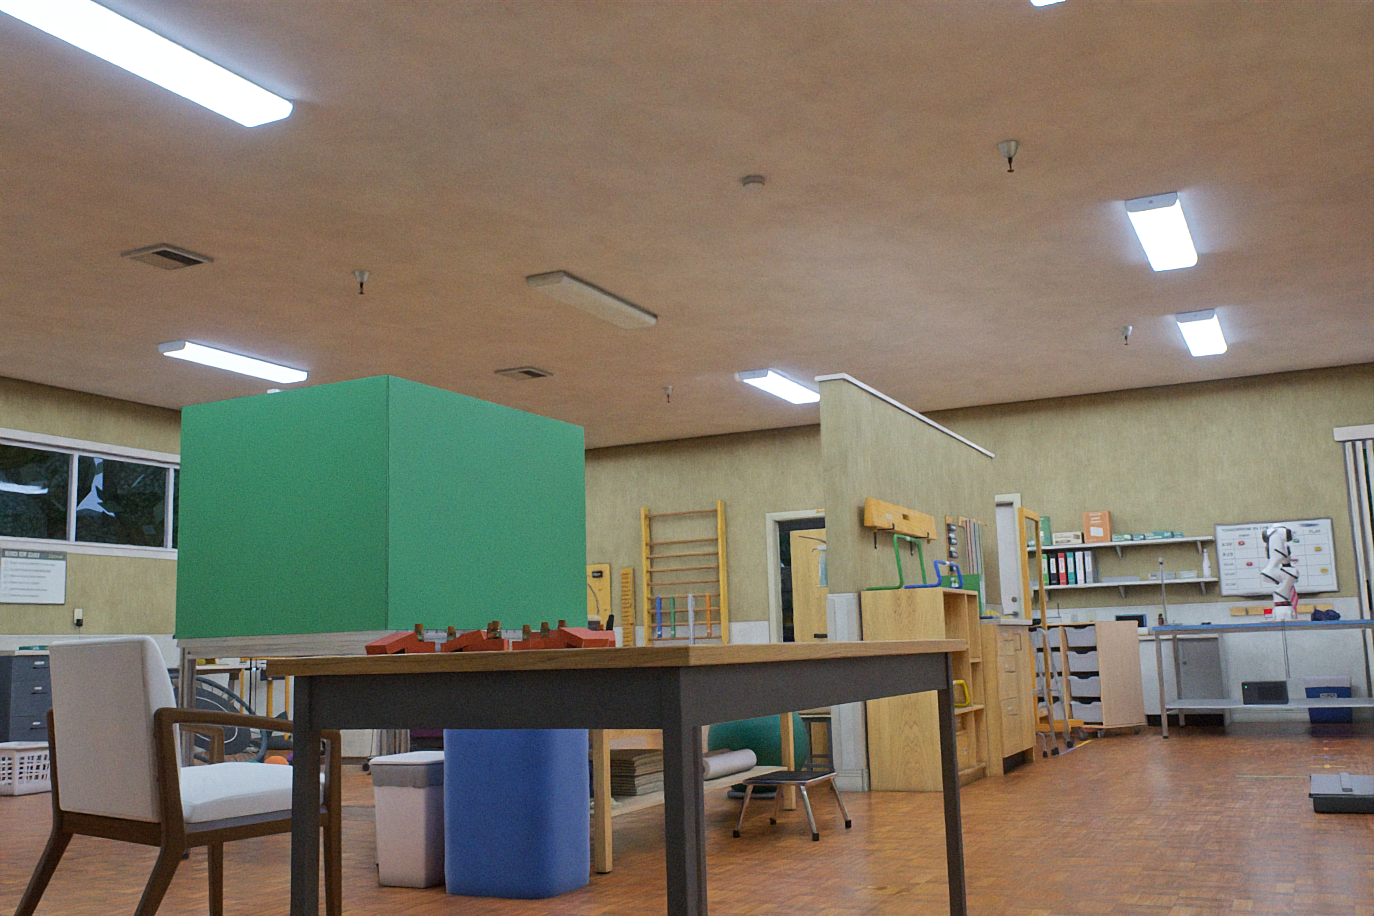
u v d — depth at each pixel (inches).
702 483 537.06
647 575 538.93
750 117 217.31
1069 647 399.15
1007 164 242.34
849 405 277.79
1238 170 249.18
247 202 250.03
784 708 81.73
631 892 159.62
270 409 199.88
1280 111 221.59
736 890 158.81
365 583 187.16
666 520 542.48
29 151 222.27
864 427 285.96
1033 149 235.33
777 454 523.54
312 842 78.66
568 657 70.21
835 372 421.67
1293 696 429.59
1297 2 183.42
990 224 276.89
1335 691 414.02
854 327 362.84
